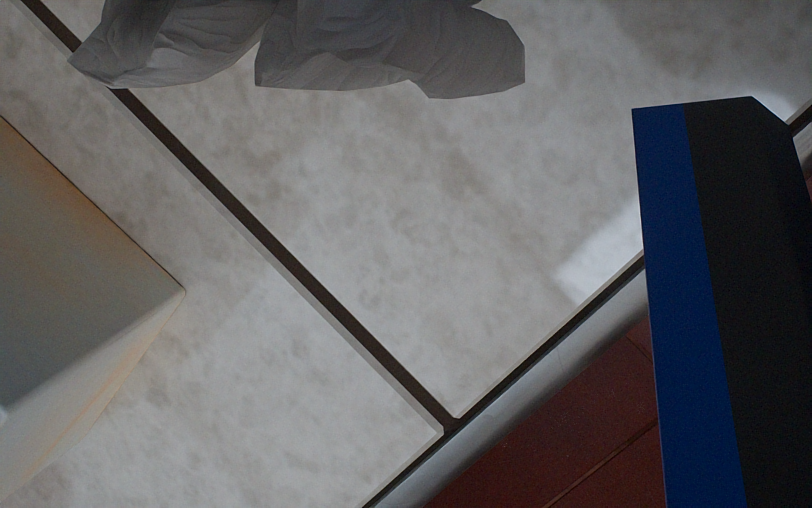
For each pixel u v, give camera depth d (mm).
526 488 1368
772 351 54
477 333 212
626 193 192
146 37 172
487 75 130
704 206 64
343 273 219
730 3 175
